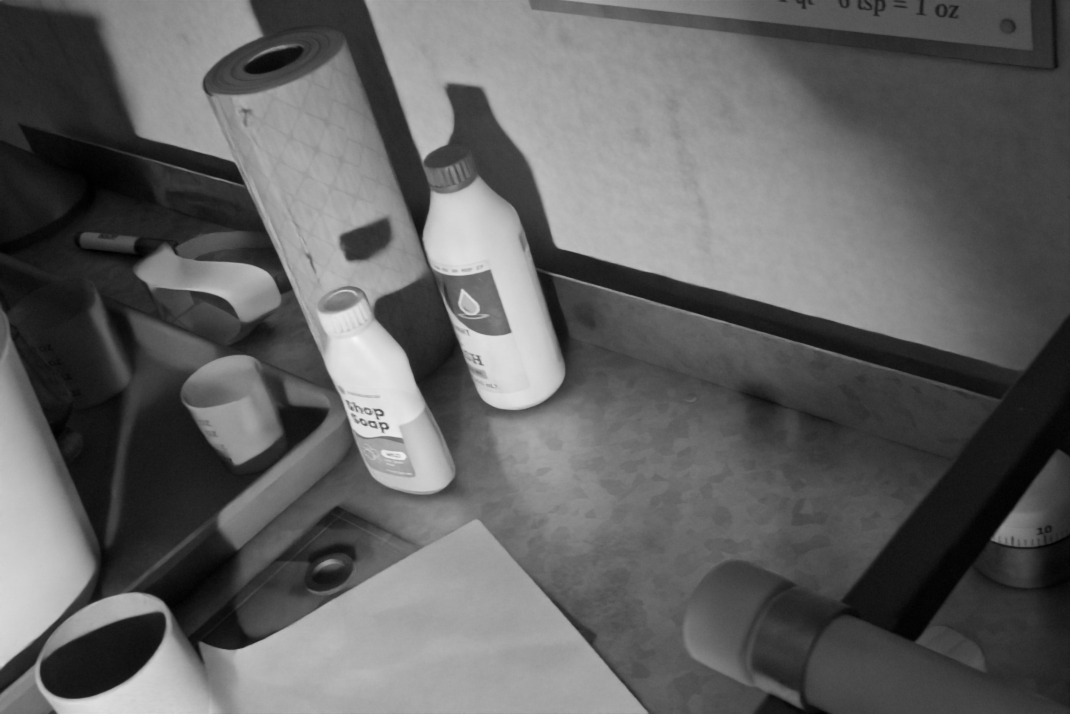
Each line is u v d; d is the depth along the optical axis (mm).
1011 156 712
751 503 840
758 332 875
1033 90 679
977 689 341
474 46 953
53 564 872
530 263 918
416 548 882
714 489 858
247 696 814
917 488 815
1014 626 720
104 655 814
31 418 855
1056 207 713
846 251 835
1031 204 722
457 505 908
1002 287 770
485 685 776
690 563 814
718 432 900
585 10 851
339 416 961
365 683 800
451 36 963
